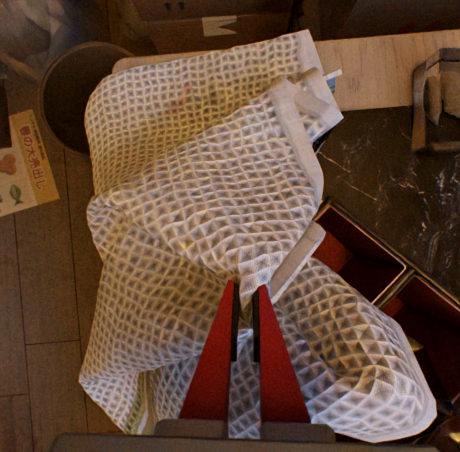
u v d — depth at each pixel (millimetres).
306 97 219
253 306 155
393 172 297
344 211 220
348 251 290
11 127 1078
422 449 76
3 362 1072
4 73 1060
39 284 1075
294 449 76
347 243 272
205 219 170
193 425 100
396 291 205
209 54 294
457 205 297
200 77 294
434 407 158
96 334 234
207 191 181
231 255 157
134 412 278
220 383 115
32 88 1080
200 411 106
